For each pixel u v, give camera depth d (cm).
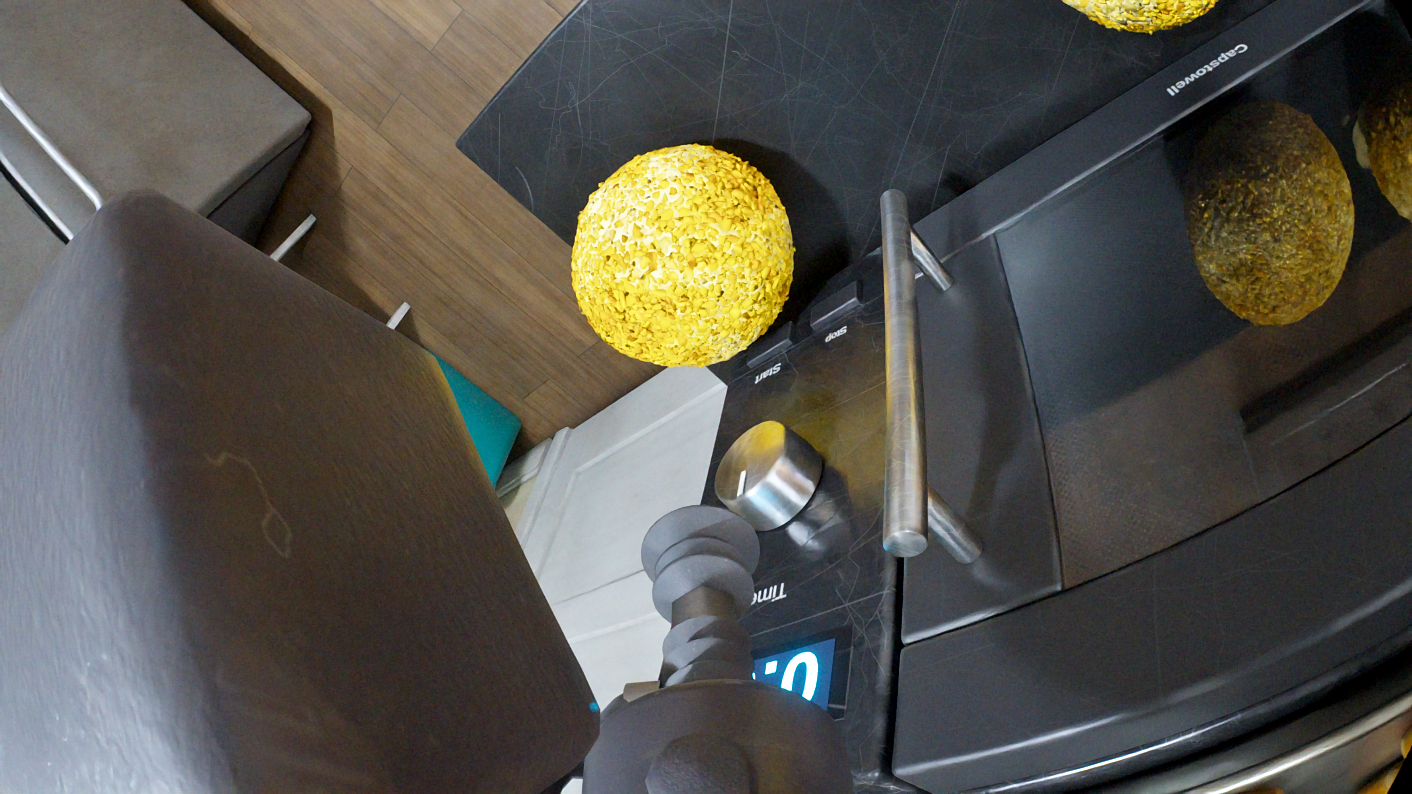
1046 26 28.1
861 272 36.8
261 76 126.9
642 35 33.3
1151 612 14.5
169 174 103.7
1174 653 13.3
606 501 155.7
